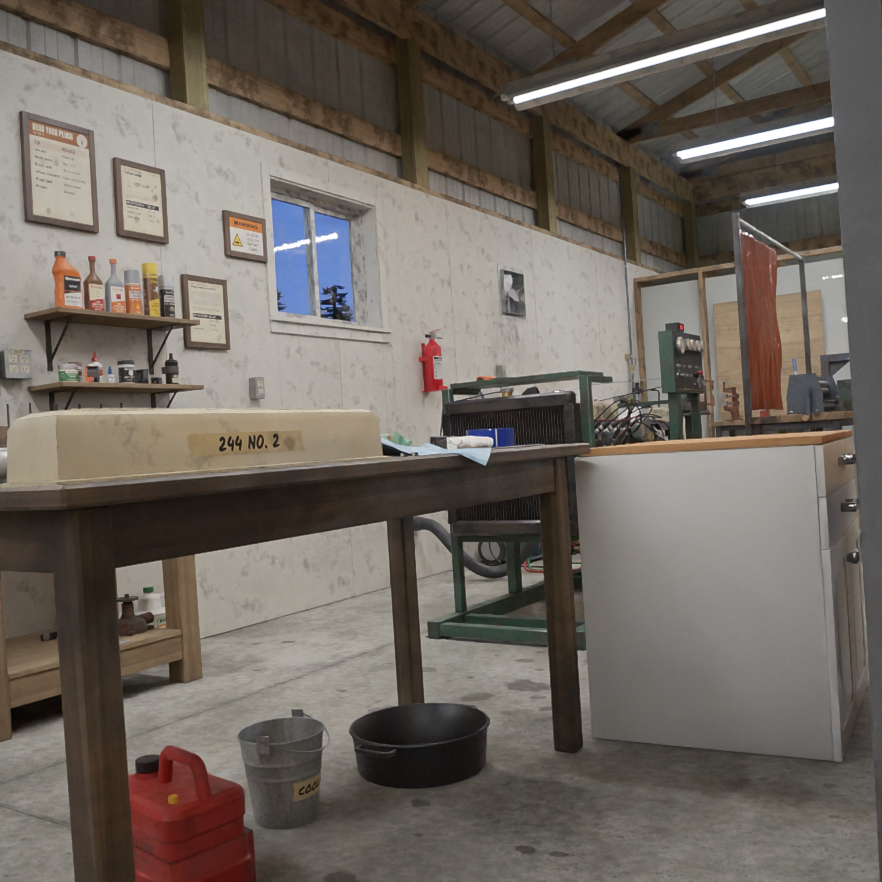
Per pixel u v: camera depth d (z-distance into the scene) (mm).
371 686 3186
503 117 7127
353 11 5653
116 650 1239
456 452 1896
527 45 7271
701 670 2345
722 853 1765
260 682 3336
